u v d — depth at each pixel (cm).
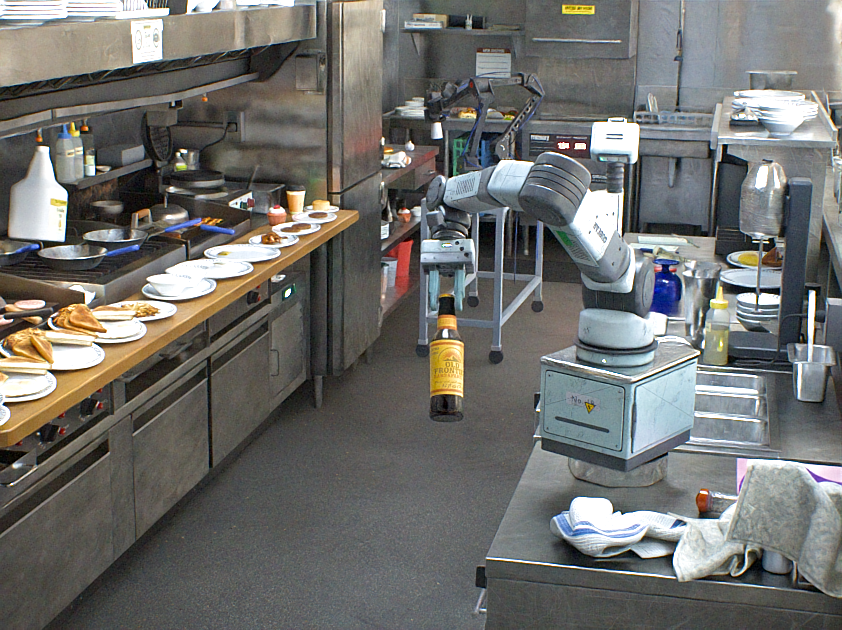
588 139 889.2
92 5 355.6
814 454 286.8
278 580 429.4
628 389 255.9
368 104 602.0
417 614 408.2
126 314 374.8
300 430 567.7
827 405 319.2
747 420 306.4
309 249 499.2
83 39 355.2
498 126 895.6
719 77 933.0
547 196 229.5
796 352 332.7
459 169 668.5
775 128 387.4
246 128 568.9
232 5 467.3
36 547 354.9
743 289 434.0
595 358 261.9
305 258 570.2
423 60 974.7
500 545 239.5
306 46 555.4
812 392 320.2
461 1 959.3
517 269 873.6
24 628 351.4
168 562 441.2
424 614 408.2
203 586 424.5
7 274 390.2
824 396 320.9
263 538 460.6
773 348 352.5
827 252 492.9
